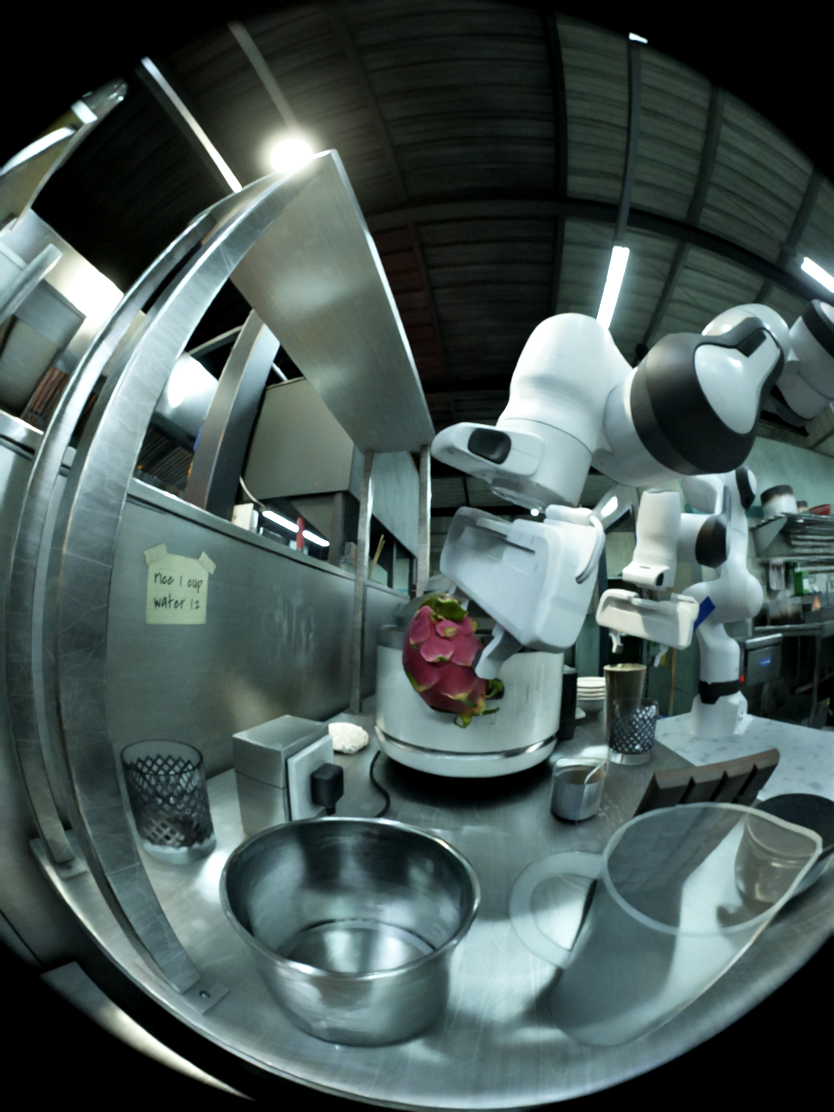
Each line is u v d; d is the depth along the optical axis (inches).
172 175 23.83
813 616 32.26
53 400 44.31
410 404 26.55
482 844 9.64
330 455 39.86
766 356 4.65
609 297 48.86
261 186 7.07
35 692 5.10
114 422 3.30
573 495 8.84
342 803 12.84
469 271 71.45
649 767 13.56
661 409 5.68
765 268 24.66
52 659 2.36
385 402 26.32
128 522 10.18
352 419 28.88
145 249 43.74
